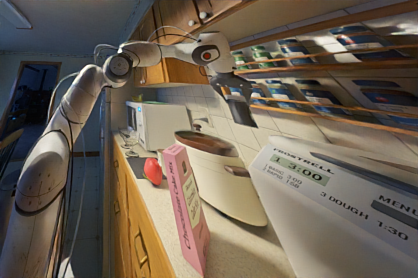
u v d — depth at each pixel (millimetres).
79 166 2614
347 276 272
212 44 549
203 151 604
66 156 338
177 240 455
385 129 444
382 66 456
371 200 275
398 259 242
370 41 464
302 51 556
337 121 534
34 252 297
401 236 249
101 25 2313
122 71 424
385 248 247
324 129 554
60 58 3847
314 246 293
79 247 1435
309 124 578
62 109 415
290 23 615
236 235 505
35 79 7638
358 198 279
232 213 538
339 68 505
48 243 313
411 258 239
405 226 254
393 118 445
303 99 585
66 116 395
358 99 506
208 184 576
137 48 529
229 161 579
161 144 982
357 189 286
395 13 471
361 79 501
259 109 696
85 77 462
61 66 3751
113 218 1235
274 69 597
